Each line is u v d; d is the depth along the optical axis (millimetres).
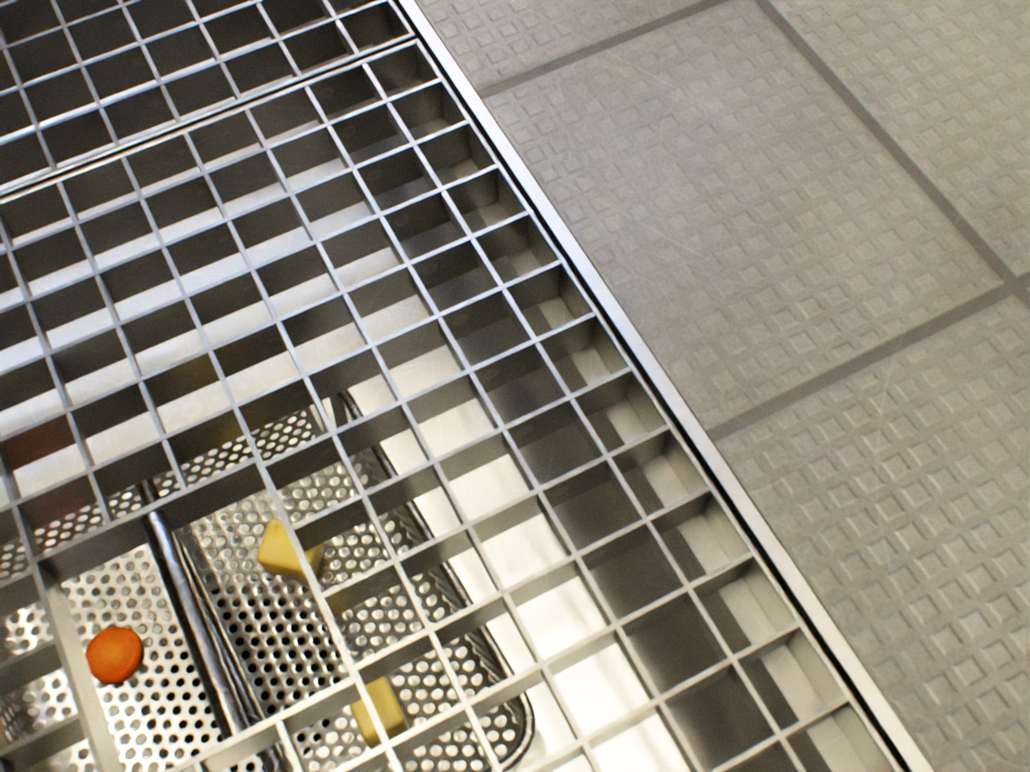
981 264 469
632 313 460
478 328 487
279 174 502
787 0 545
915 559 407
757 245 476
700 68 525
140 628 511
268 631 507
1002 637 393
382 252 609
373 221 490
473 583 518
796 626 398
